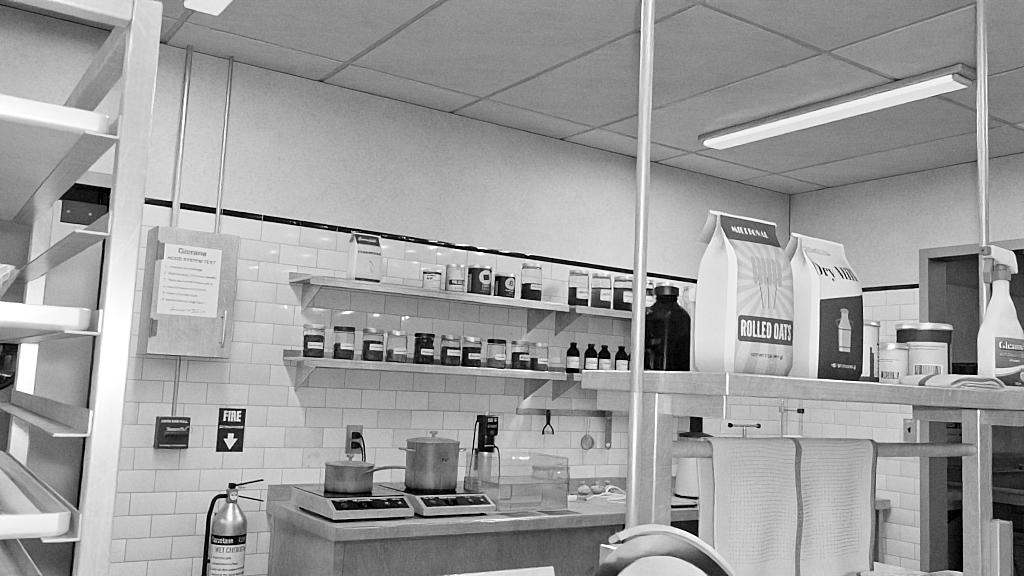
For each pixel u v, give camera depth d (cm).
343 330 342.0
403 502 311.0
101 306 78.2
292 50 329.8
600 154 443.5
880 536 447.7
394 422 370.7
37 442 304.1
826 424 486.2
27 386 127.8
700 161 457.3
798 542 141.0
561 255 425.7
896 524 446.9
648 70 130.7
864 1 266.5
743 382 117.0
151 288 307.2
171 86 329.6
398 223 378.2
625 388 131.3
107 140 79.8
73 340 312.4
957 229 436.7
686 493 410.9
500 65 334.2
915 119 373.9
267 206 346.9
